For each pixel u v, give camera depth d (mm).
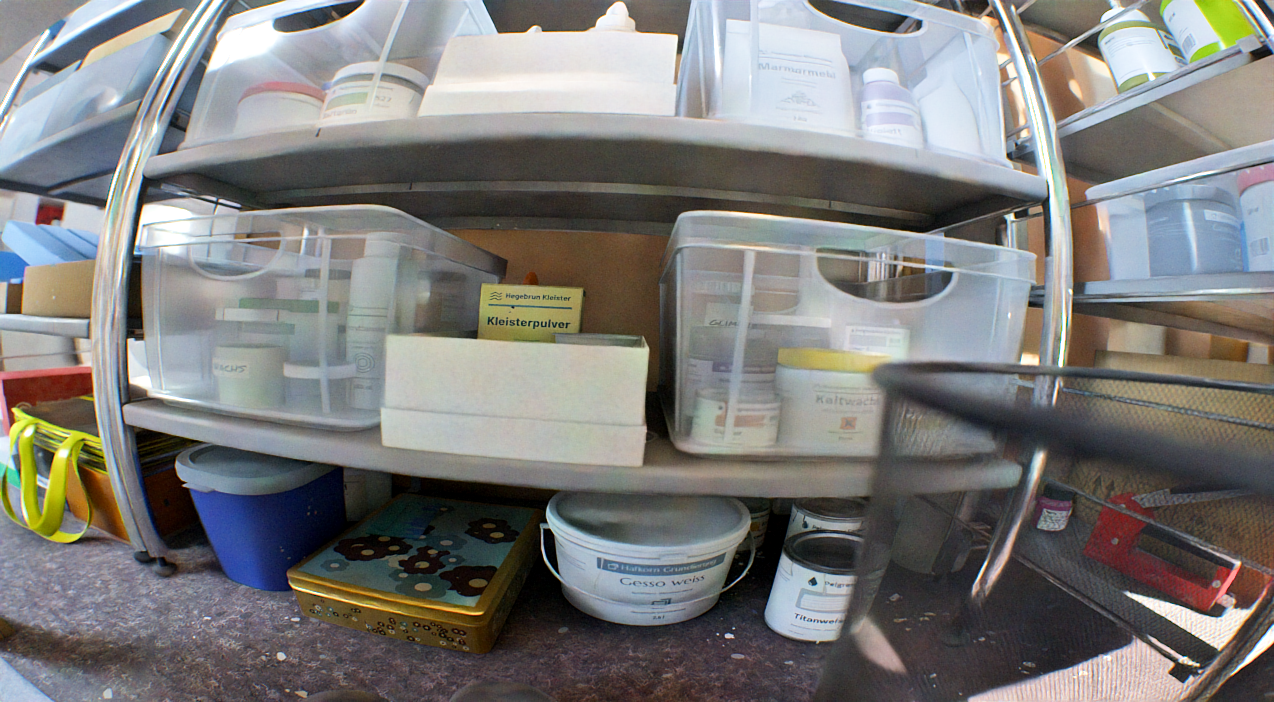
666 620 415
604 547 396
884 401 125
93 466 353
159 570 325
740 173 423
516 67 303
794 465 343
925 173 312
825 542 443
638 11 553
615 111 305
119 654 178
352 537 436
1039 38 716
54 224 1060
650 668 340
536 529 541
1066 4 337
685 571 406
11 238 314
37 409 388
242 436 317
